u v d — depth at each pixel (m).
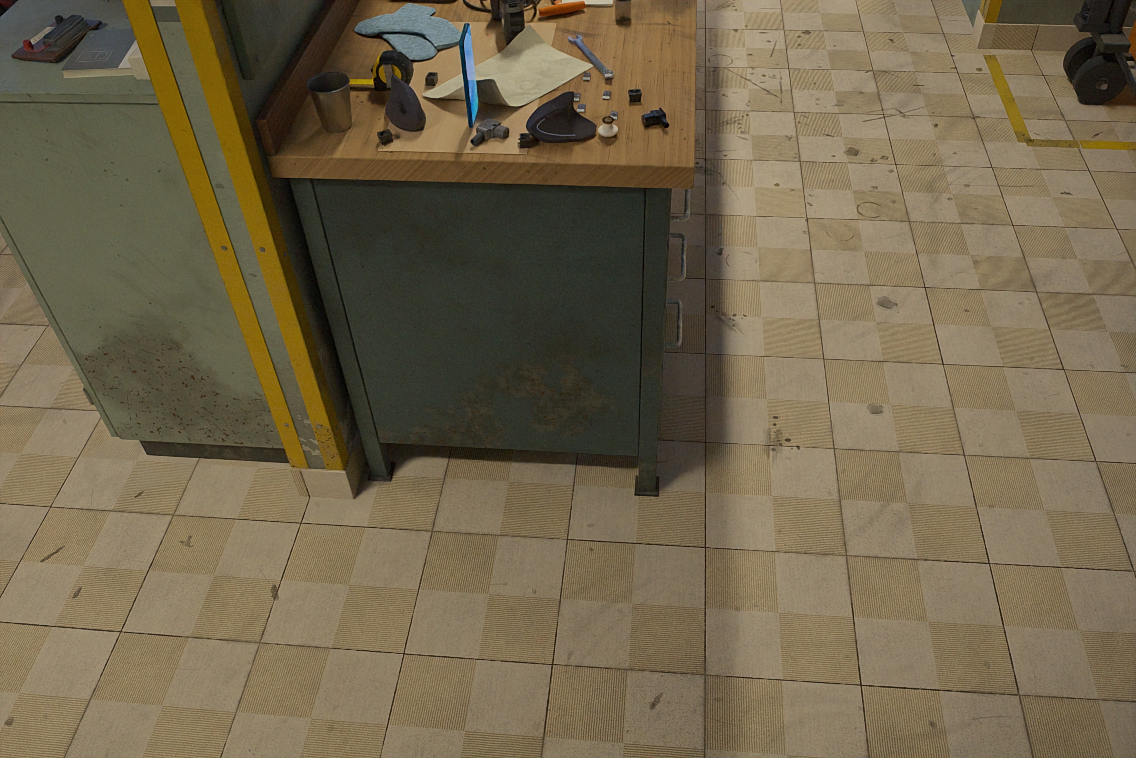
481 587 2.122
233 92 1.571
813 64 3.651
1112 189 3.059
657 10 2.022
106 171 1.777
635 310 1.889
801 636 2.018
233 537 2.231
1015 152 3.215
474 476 2.335
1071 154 3.199
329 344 2.095
